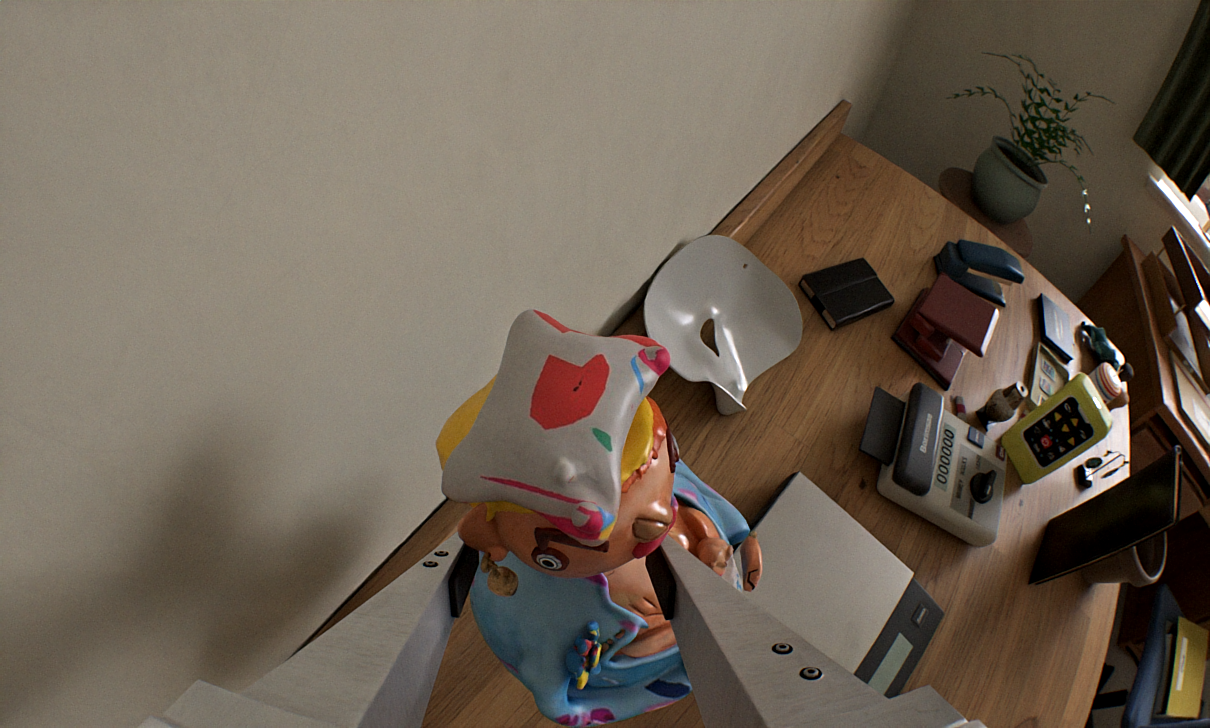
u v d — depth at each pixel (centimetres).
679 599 10.3
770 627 7.8
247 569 16.9
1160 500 19.4
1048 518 36.5
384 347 18.0
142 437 10.0
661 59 21.2
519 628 14.6
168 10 5.3
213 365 11.4
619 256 31.8
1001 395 40.0
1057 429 33.7
